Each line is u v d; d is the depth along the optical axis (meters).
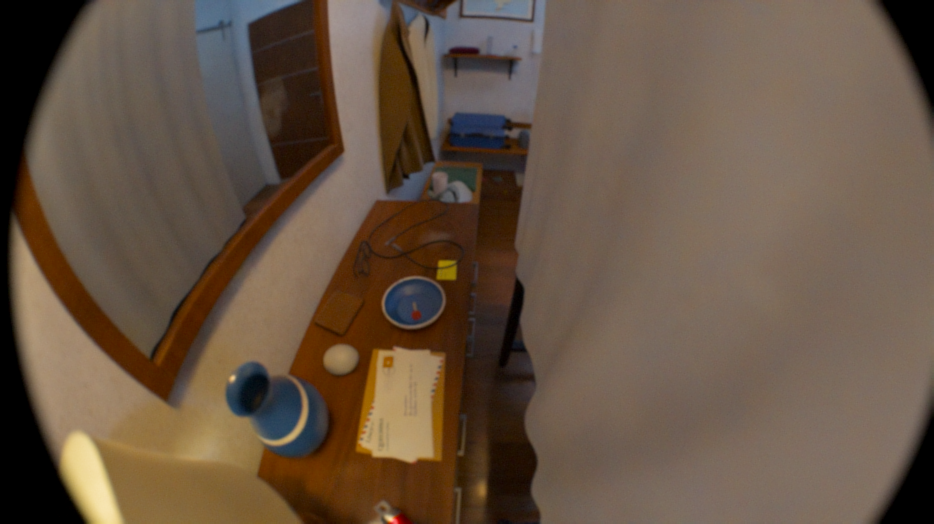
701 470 0.071
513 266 1.954
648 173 0.149
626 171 0.199
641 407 0.154
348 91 0.674
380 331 0.600
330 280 0.700
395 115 0.926
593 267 0.268
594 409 0.217
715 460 0.065
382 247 0.809
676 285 0.123
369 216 0.924
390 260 0.770
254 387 0.326
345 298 0.638
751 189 0.074
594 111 0.237
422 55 1.059
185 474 0.080
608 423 0.194
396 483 0.367
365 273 0.703
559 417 0.286
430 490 0.365
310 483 0.332
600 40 0.195
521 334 1.552
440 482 0.378
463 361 0.563
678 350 0.126
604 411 0.202
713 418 0.080
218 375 0.297
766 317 0.070
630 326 0.162
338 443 0.404
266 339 0.445
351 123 0.740
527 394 1.288
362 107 0.790
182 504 0.050
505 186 2.466
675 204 0.118
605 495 0.142
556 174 0.413
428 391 0.505
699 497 0.065
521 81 2.112
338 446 0.400
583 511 0.174
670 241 0.124
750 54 0.051
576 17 0.266
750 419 0.057
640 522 0.101
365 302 0.657
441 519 0.327
